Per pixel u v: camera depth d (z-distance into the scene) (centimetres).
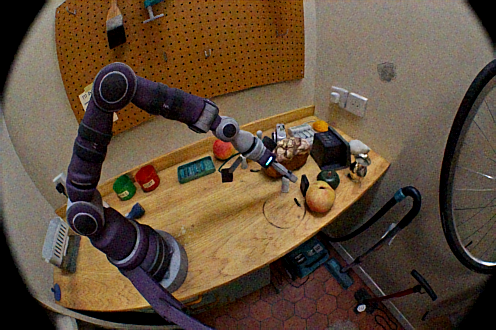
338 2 38.1
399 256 52.2
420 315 26.4
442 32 12.0
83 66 22.7
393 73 36.9
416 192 38.3
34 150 18.3
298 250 93.8
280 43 52.0
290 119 78.0
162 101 17.8
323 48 58.8
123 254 18.0
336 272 89.5
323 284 87.6
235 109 62.9
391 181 53.2
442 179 25.9
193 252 34.3
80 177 11.8
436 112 27.5
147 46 32.5
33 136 16.4
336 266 92.8
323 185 39.2
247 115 67.2
